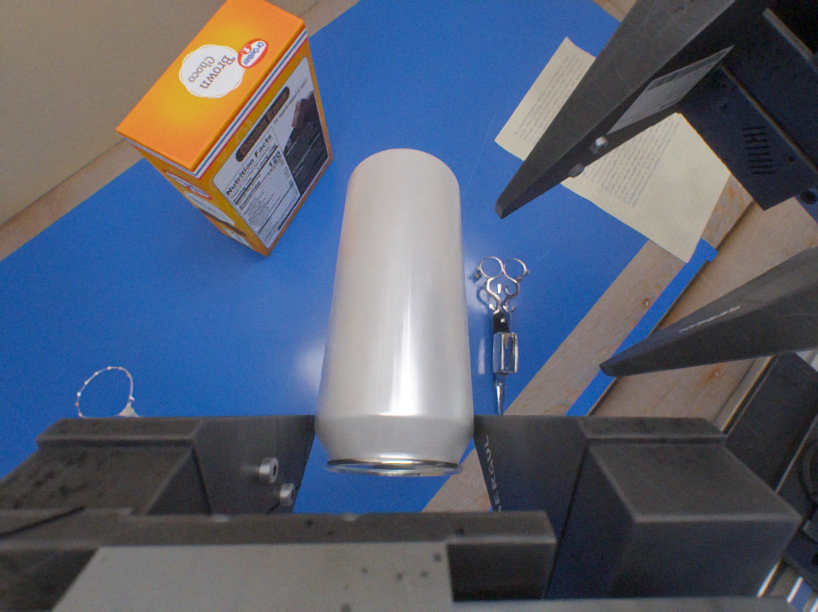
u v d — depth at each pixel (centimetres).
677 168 50.2
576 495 6.8
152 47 40.1
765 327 10.5
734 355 11.1
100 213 42.5
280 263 42.9
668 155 50.5
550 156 13.3
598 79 11.8
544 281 45.1
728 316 11.1
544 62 52.4
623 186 48.9
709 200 49.7
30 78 34.3
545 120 50.1
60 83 36.3
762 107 12.9
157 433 6.1
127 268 41.4
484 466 13.5
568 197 47.9
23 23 31.5
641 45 10.9
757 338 10.7
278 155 34.7
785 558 35.9
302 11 50.8
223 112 26.5
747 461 37.8
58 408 37.7
